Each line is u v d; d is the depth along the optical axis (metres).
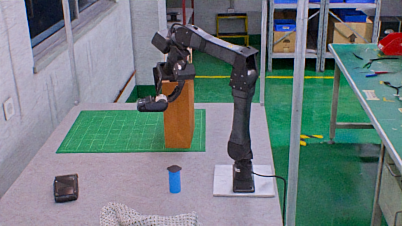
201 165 1.904
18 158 2.410
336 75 3.820
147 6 4.726
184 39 1.684
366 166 3.680
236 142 1.706
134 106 2.479
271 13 5.573
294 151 1.178
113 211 1.603
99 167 1.907
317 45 5.647
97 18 3.643
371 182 3.470
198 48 1.661
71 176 1.734
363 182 3.472
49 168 1.908
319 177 3.548
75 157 1.987
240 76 1.594
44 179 1.831
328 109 4.703
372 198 3.283
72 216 1.608
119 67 4.371
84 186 1.780
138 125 2.256
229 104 2.477
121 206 1.595
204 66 6.032
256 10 6.742
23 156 2.465
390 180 2.377
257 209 1.623
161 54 4.936
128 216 1.545
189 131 2.004
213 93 5.166
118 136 2.153
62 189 1.691
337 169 3.648
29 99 2.527
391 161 2.365
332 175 3.570
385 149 2.466
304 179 3.526
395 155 2.118
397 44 3.443
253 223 1.553
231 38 6.906
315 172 3.614
